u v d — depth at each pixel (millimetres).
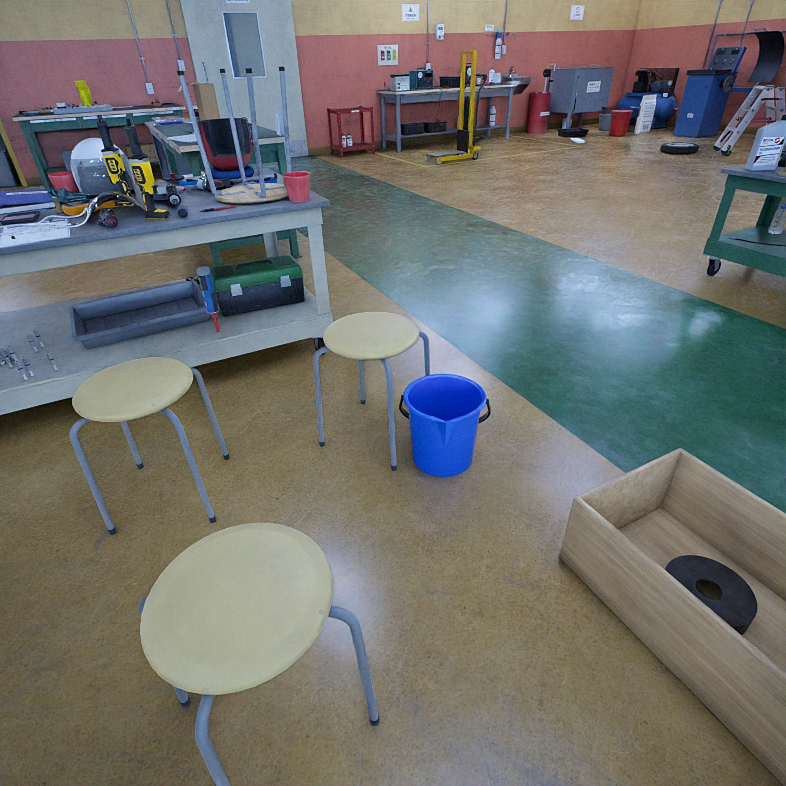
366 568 1415
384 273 3358
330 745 1052
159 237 1816
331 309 2901
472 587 1354
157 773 1020
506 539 1484
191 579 877
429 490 1662
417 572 1399
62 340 2148
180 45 6354
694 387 2113
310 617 815
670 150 6799
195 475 1469
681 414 1961
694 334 2504
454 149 7135
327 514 1589
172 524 1575
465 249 3721
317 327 2297
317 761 1028
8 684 1178
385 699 1124
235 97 6854
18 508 1654
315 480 1719
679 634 1098
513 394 2116
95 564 1457
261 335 2188
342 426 1969
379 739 1058
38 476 1782
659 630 1149
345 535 1516
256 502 1642
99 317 2328
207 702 745
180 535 1537
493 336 2555
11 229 1785
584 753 1025
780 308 2722
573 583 1354
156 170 6890
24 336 2193
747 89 7574
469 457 1712
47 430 2010
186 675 746
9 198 2065
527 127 9046
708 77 7550
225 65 6627
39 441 1951
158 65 6351
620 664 1171
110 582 1404
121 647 1245
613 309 2776
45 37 5763
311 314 2287
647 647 1202
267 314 2303
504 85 7919
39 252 1672
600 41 9056
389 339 1605
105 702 1138
